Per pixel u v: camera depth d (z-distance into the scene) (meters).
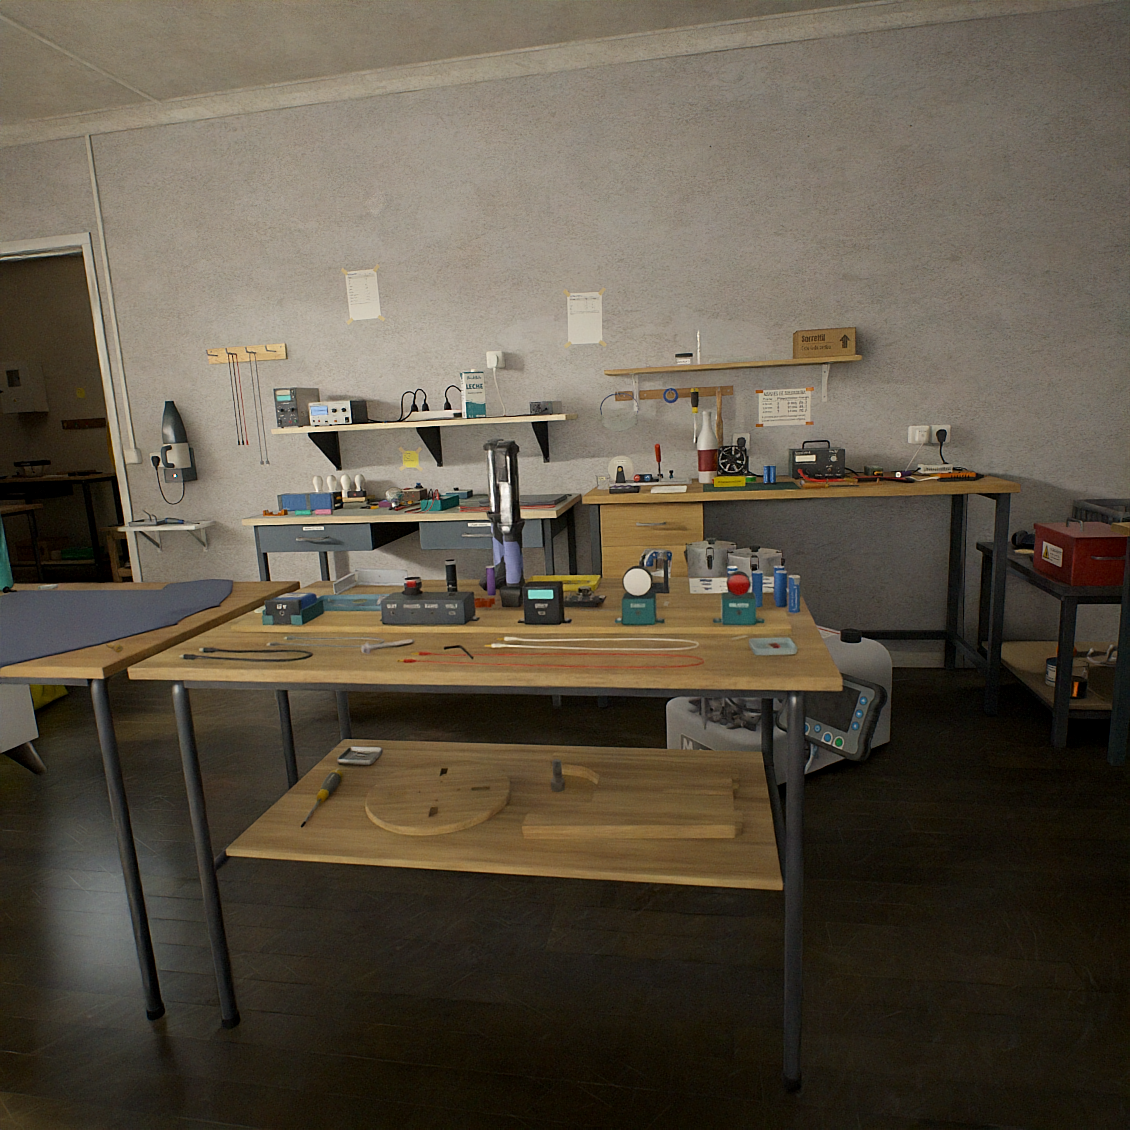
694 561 2.460
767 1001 1.535
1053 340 3.042
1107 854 1.955
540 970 1.653
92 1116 1.344
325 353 3.578
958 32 2.897
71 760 2.838
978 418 3.145
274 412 3.679
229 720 3.155
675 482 3.161
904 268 3.086
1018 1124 1.245
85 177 3.618
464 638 1.443
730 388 3.278
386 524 3.222
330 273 3.501
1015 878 1.880
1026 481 3.159
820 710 2.029
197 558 3.905
